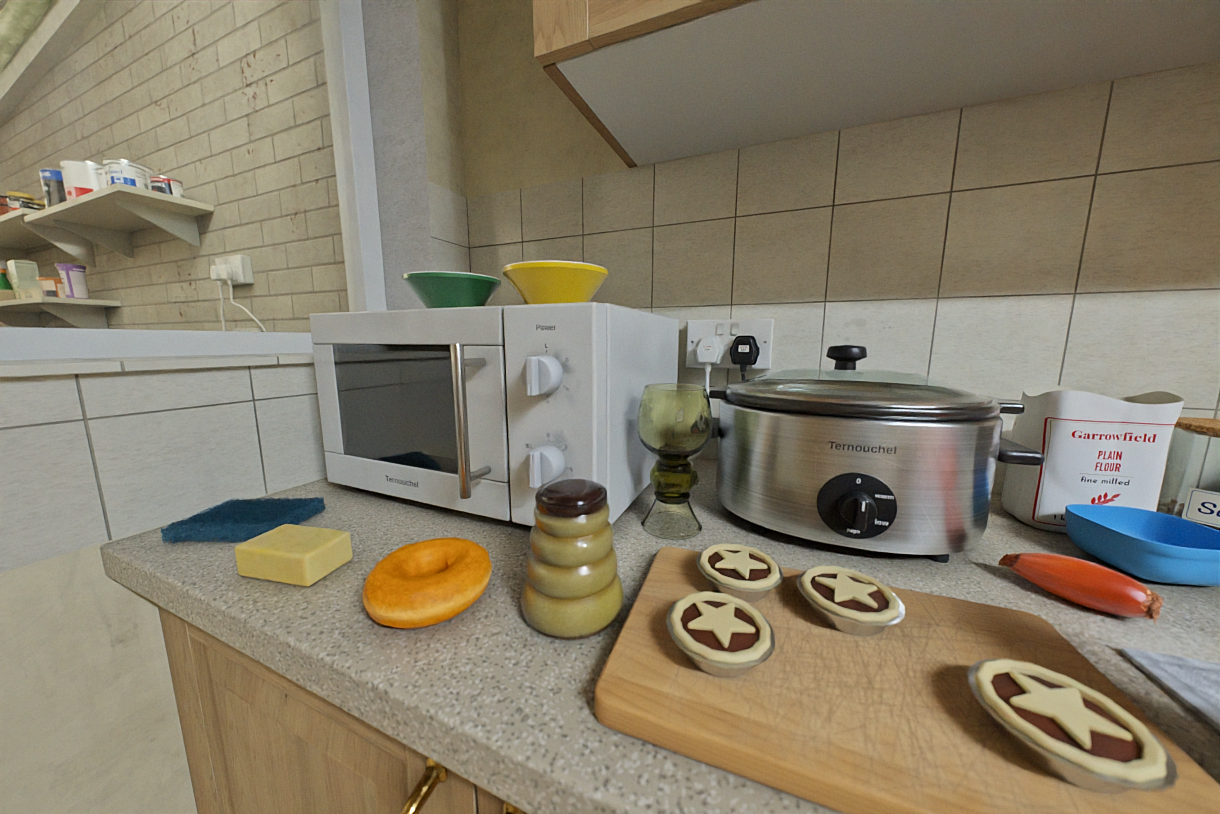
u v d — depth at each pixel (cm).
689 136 63.2
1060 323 54.5
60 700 42.2
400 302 88.6
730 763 20.5
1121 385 53.0
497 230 88.6
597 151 77.0
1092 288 52.8
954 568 39.5
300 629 31.0
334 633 30.6
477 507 47.9
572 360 39.8
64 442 41.4
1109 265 51.9
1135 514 42.9
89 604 43.6
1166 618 32.4
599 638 30.1
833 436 39.4
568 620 29.4
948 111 56.0
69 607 42.4
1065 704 20.2
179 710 50.0
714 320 69.7
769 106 55.1
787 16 39.8
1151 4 38.3
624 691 23.5
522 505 45.0
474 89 85.9
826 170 62.7
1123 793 18.3
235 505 50.5
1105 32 41.8
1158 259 50.1
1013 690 21.4
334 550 38.6
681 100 53.7
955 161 56.5
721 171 68.7
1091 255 52.4
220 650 42.7
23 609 39.7
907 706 22.6
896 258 60.7
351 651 28.8
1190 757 21.6
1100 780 17.7
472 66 85.3
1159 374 51.5
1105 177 50.9
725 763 20.6
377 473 54.4
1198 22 40.4
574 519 29.6
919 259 59.6
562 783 20.5
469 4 83.5
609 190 77.1
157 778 49.5
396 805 34.1
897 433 37.5
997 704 20.4
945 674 24.8
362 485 56.1
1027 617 29.9
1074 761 17.9
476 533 46.5
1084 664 25.6
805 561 40.7
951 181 56.9
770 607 31.0
